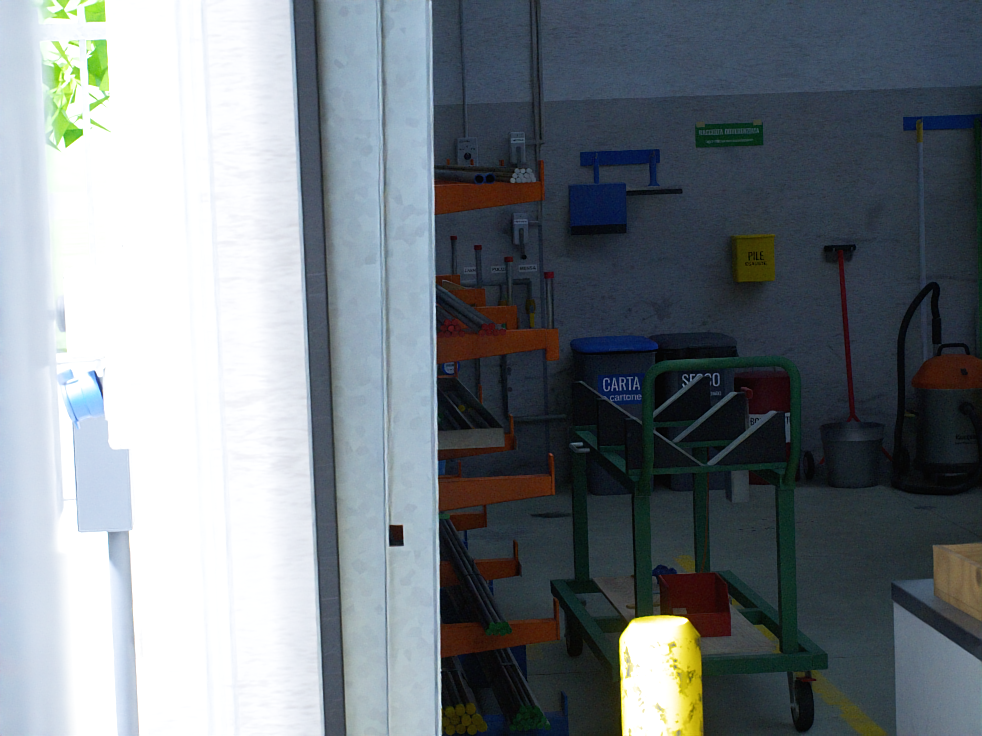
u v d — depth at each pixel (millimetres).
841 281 10781
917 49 10792
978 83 10831
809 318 10846
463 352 5798
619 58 10665
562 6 10622
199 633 2850
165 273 2811
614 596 6892
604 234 10724
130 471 5106
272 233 2819
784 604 6086
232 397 2830
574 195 10593
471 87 10613
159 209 2804
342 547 2971
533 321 10625
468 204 5769
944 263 10885
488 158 10646
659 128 10709
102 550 5299
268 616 2856
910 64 10794
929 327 10902
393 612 2983
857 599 7875
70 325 3050
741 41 10712
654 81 10689
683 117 10715
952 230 10876
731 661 6064
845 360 10878
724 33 10702
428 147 2916
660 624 2983
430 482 2974
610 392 10345
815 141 10781
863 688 6610
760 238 10677
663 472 6104
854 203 10822
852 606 7761
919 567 8413
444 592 7658
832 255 10824
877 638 7257
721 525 9482
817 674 6801
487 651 6478
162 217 2805
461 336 5666
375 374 2957
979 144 10791
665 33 10676
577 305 10739
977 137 10787
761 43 10721
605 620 6638
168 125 2797
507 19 10603
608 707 6494
